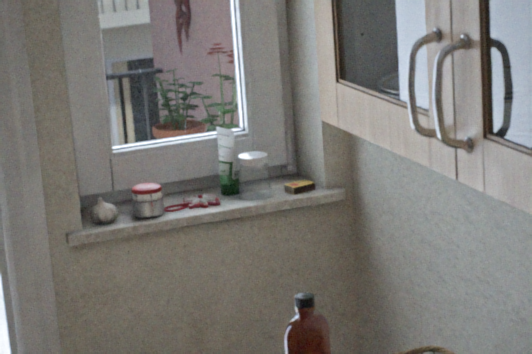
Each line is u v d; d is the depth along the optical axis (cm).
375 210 285.5
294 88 301.3
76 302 279.6
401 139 190.6
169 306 286.8
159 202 281.0
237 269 290.3
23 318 275.0
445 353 235.6
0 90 263.3
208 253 287.2
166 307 286.7
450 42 172.5
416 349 237.5
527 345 233.8
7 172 267.3
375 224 286.6
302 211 292.5
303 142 301.3
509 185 164.1
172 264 285.0
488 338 246.8
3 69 262.6
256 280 292.4
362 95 200.8
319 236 295.2
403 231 274.0
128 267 281.8
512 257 233.9
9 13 261.1
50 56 266.6
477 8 164.7
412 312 276.1
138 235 281.0
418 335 275.1
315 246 295.4
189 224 281.1
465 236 249.0
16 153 267.1
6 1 260.4
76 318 280.4
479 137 169.2
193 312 289.0
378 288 290.4
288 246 293.2
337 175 293.5
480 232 243.4
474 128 170.1
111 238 276.0
